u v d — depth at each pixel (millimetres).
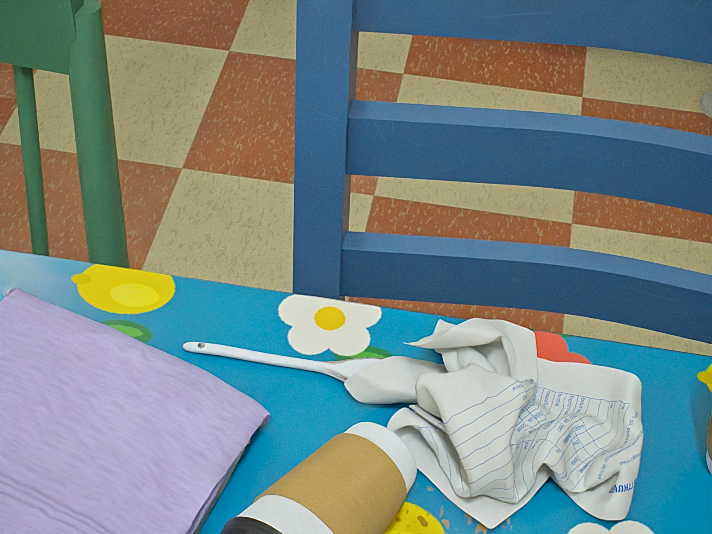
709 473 686
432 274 891
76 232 1861
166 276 775
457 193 1938
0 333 692
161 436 657
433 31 771
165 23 2215
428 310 1774
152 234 1862
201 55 2156
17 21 826
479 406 656
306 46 773
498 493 658
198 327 748
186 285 771
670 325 891
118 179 909
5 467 642
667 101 2102
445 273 890
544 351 742
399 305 1779
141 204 1905
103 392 674
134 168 1959
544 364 731
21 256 784
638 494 676
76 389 675
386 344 743
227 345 739
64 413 666
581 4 748
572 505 670
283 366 727
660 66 2166
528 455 661
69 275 774
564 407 712
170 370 684
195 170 1959
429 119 807
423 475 681
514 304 909
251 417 676
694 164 799
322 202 852
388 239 886
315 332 748
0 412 659
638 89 2122
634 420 675
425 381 663
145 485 640
